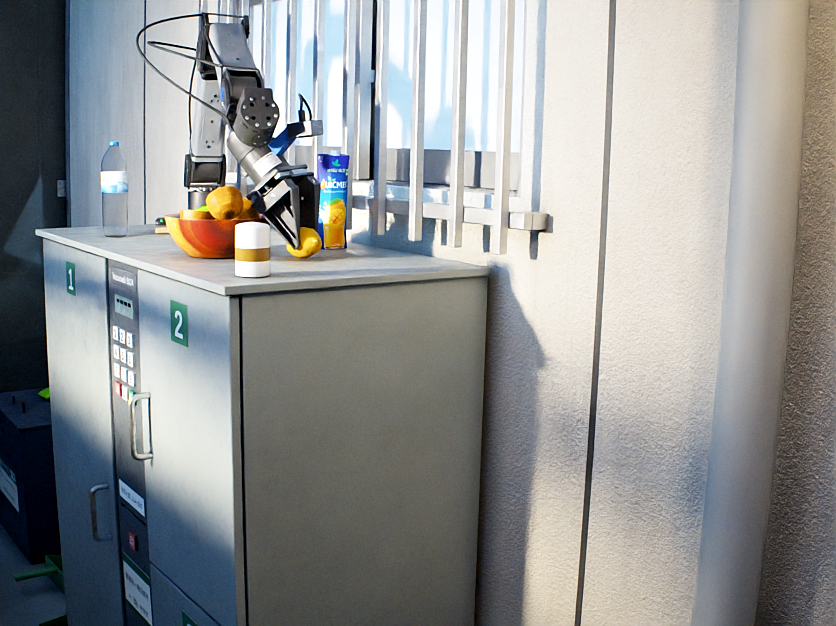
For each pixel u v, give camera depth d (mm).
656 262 1272
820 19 1043
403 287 1431
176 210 2515
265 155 1521
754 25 998
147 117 2632
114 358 1665
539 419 1480
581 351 1396
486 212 1464
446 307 1484
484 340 1539
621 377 1339
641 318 1301
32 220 3240
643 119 1266
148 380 1529
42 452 2696
